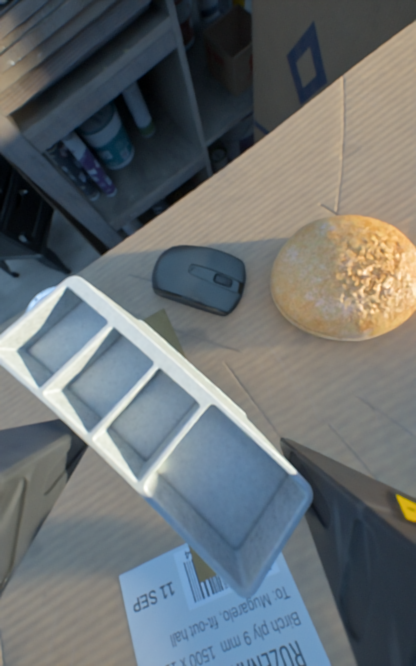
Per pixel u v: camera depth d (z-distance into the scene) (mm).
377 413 178
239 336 217
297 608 163
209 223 256
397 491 65
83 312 85
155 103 1010
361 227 177
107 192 923
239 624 168
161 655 174
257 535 74
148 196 905
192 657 170
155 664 174
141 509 200
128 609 185
